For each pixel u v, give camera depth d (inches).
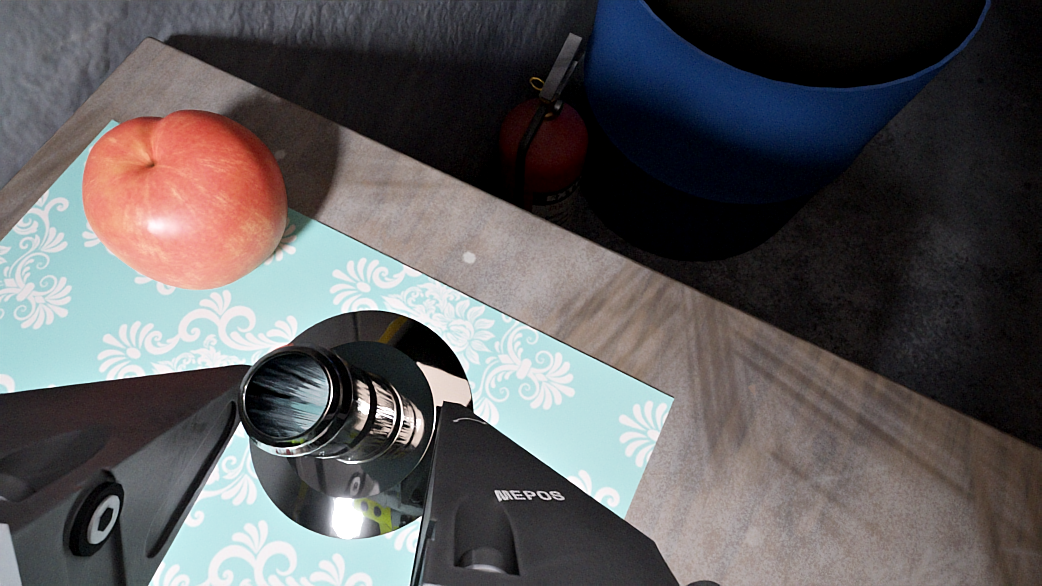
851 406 10.96
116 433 2.94
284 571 9.81
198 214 9.22
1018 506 10.37
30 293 11.48
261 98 13.23
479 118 38.68
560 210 41.94
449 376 4.99
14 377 10.90
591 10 53.42
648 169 40.17
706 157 36.22
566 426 10.71
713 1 49.83
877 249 51.19
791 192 39.35
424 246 12.00
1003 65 58.52
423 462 4.72
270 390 3.68
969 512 10.33
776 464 10.57
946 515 10.30
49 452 2.72
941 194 53.22
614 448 10.59
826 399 11.00
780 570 9.96
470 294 11.64
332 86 22.01
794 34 49.03
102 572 2.79
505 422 10.73
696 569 9.95
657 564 2.82
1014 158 54.68
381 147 12.82
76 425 2.94
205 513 10.11
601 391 10.95
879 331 48.54
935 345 48.18
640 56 33.36
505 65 38.70
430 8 26.16
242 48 17.09
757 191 38.62
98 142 9.51
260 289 11.57
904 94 31.00
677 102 33.52
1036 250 51.35
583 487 10.35
